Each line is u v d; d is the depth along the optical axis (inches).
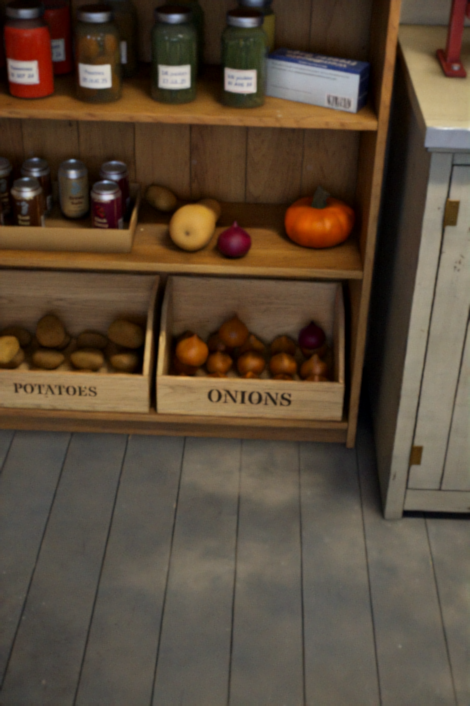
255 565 84.50
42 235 88.79
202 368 102.59
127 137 95.87
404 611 80.74
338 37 90.35
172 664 75.86
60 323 101.28
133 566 84.11
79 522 88.31
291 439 98.42
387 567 84.71
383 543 87.06
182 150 96.37
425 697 73.93
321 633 78.68
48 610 79.94
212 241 91.86
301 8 89.14
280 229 94.19
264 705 73.03
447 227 74.60
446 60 79.44
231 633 79.25
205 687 74.21
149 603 80.79
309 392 95.09
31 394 96.26
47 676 74.68
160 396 95.89
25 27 80.91
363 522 89.27
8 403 96.93
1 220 90.81
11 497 90.77
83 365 100.29
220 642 77.70
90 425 98.34
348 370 98.23
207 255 89.61
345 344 102.63
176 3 89.27
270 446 97.69
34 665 75.48
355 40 90.44
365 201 88.43
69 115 81.46
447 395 82.36
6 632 78.01
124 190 93.08
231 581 82.98
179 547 86.07
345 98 82.10
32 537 86.64
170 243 91.34
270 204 98.62
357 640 78.19
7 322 105.98
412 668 76.09
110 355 104.15
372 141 84.64
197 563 84.53
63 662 75.77
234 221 88.54
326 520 89.28
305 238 90.13
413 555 85.95
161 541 86.61
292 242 92.08
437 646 77.89
